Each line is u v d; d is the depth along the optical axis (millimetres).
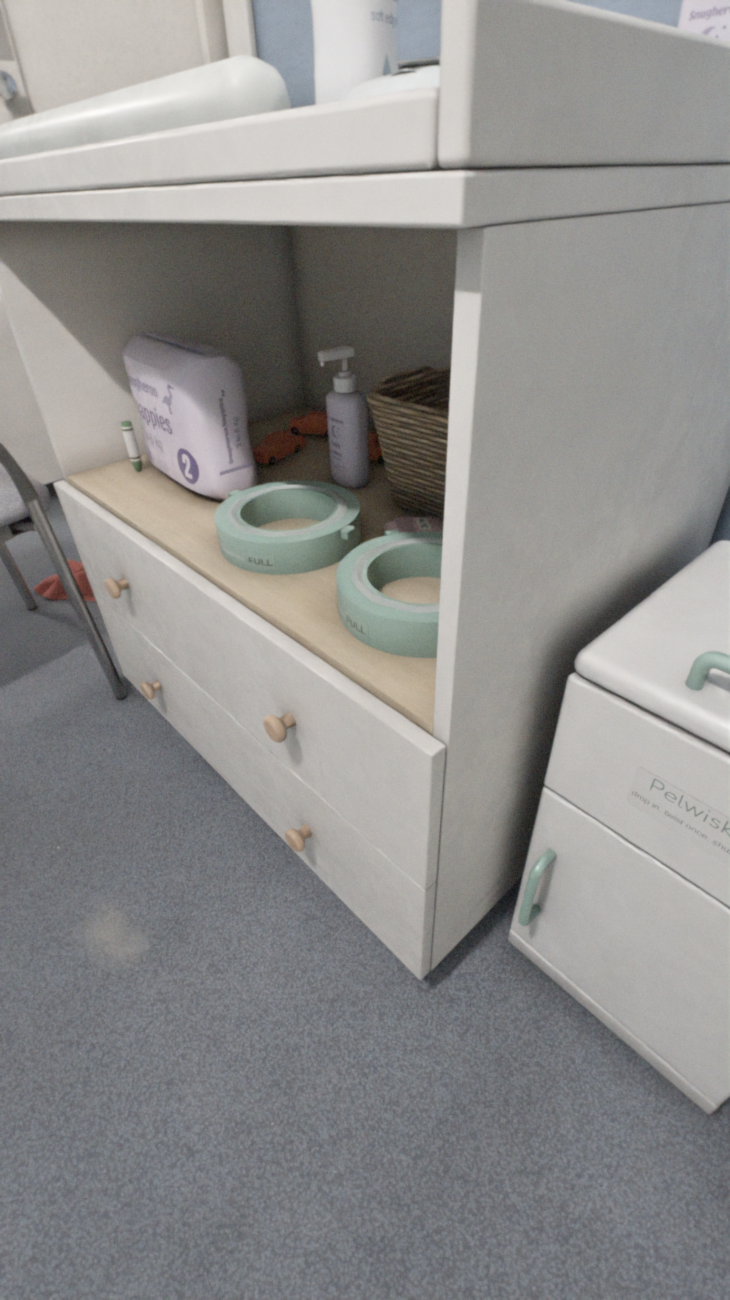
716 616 573
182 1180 666
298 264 1091
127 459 1046
